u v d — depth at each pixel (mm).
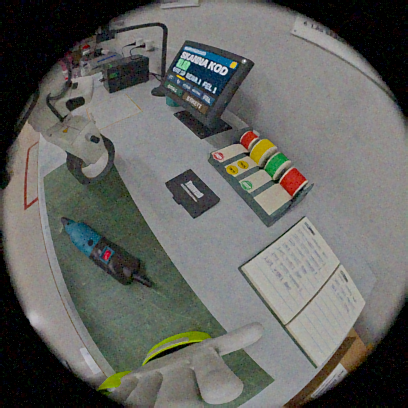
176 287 329
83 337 241
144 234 371
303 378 242
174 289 326
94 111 581
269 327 307
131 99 633
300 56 295
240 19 322
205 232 393
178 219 400
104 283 308
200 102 423
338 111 310
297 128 429
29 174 1408
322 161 416
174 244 372
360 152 313
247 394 225
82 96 198
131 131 527
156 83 725
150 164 466
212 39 442
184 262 356
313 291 339
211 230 397
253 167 448
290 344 288
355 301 328
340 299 331
